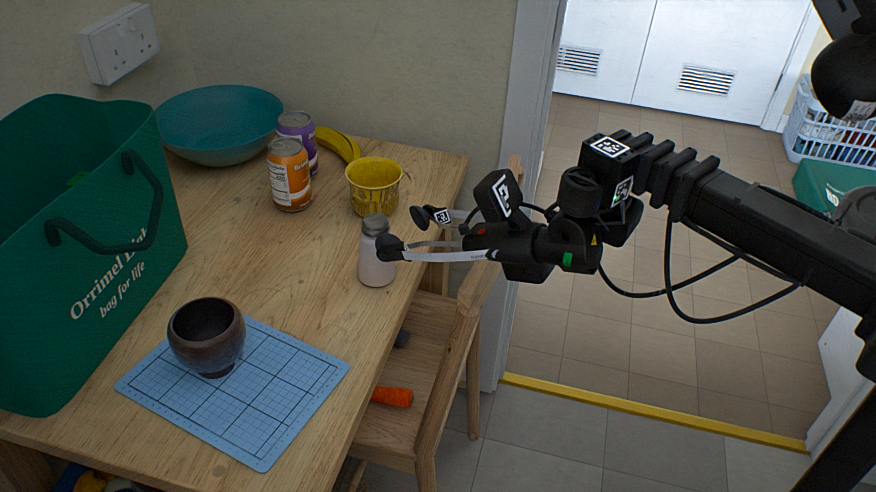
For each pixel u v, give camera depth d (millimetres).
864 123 2485
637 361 1795
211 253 969
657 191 650
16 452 897
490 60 1117
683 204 632
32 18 890
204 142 1199
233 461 706
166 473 690
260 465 701
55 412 738
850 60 329
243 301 895
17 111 808
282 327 861
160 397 762
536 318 1906
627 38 2800
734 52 2717
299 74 1236
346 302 903
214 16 1203
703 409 1678
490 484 1487
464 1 1063
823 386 1754
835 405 1489
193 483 683
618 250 2168
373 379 808
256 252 976
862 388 1404
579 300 1973
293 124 1059
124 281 818
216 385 780
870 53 325
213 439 722
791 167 2640
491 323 1515
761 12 2590
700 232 627
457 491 1469
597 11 2761
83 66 1003
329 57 1195
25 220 848
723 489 1501
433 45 1127
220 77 1289
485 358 1601
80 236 664
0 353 653
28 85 908
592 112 2922
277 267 952
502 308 1474
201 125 1220
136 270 838
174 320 759
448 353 855
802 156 2633
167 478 686
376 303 905
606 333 1872
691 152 650
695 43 2737
